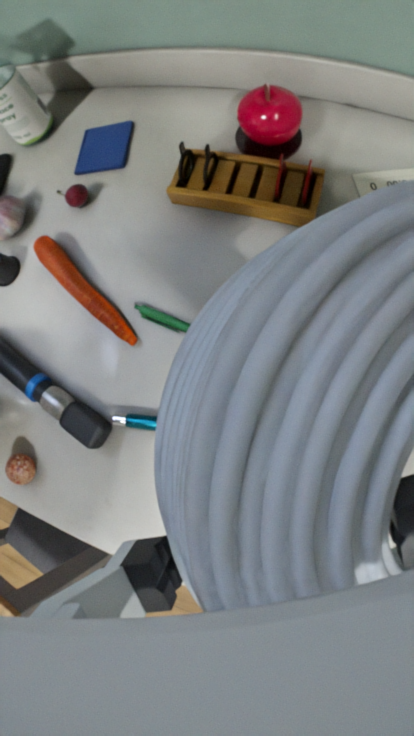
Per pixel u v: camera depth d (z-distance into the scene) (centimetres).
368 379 7.1
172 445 9.4
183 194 34.8
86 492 35.2
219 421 7.0
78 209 40.1
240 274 10.3
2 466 37.8
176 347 35.2
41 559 100.1
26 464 34.6
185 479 7.4
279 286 6.9
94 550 74.2
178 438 8.9
